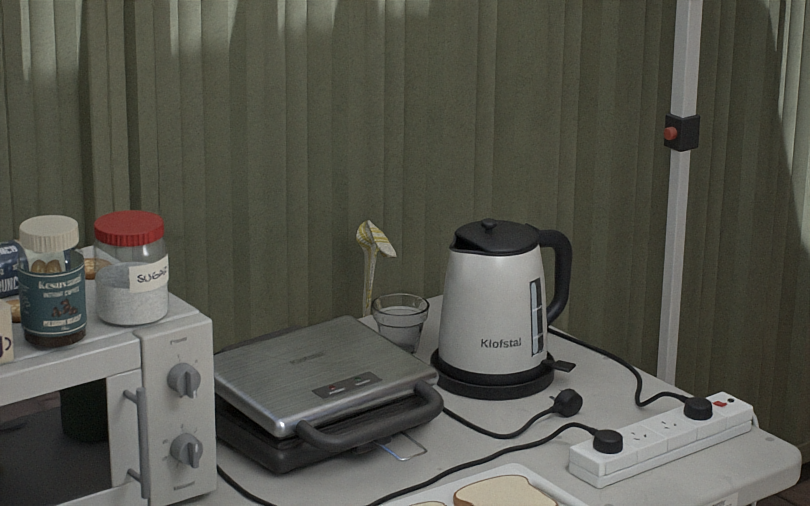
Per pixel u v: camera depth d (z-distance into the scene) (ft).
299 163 10.631
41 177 9.703
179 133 10.102
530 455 9.059
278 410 8.762
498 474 8.817
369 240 10.516
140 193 9.987
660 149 12.255
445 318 9.638
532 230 9.619
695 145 11.271
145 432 8.101
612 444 8.775
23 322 7.974
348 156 10.712
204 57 10.064
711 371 13.202
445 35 10.853
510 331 9.502
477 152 11.365
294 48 10.380
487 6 11.075
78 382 8.004
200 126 10.172
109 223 8.153
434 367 9.737
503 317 9.475
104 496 8.255
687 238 12.530
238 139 10.297
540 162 11.570
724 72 12.389
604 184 11.979
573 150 11.807
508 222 9.694
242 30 10.073
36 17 9.419
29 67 9.468
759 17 12.372
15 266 8.423
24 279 7.881
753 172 12.740
